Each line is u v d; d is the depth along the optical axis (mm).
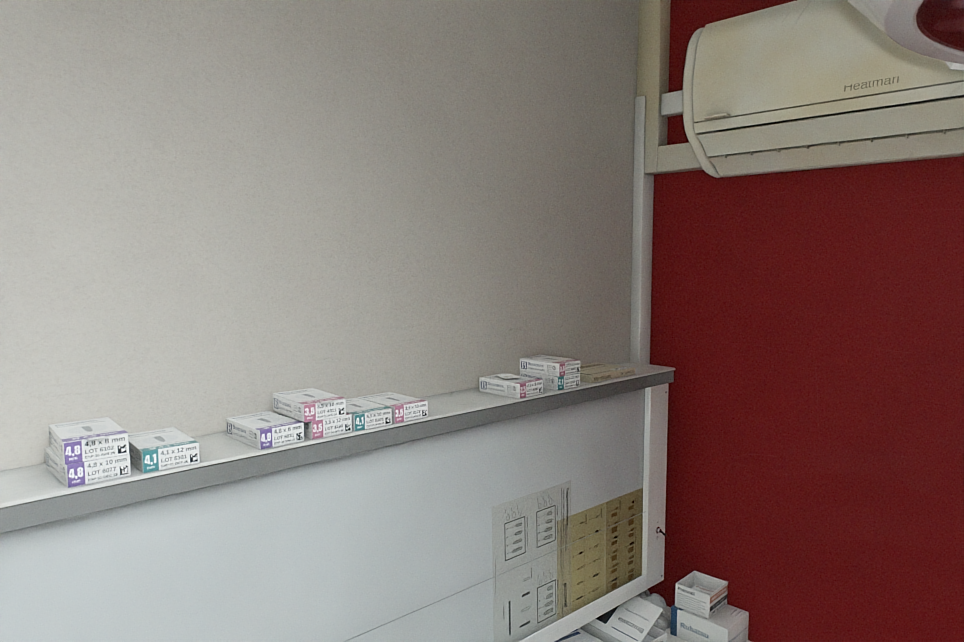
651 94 1663
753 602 1604
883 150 1243
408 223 1261
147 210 960
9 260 856
